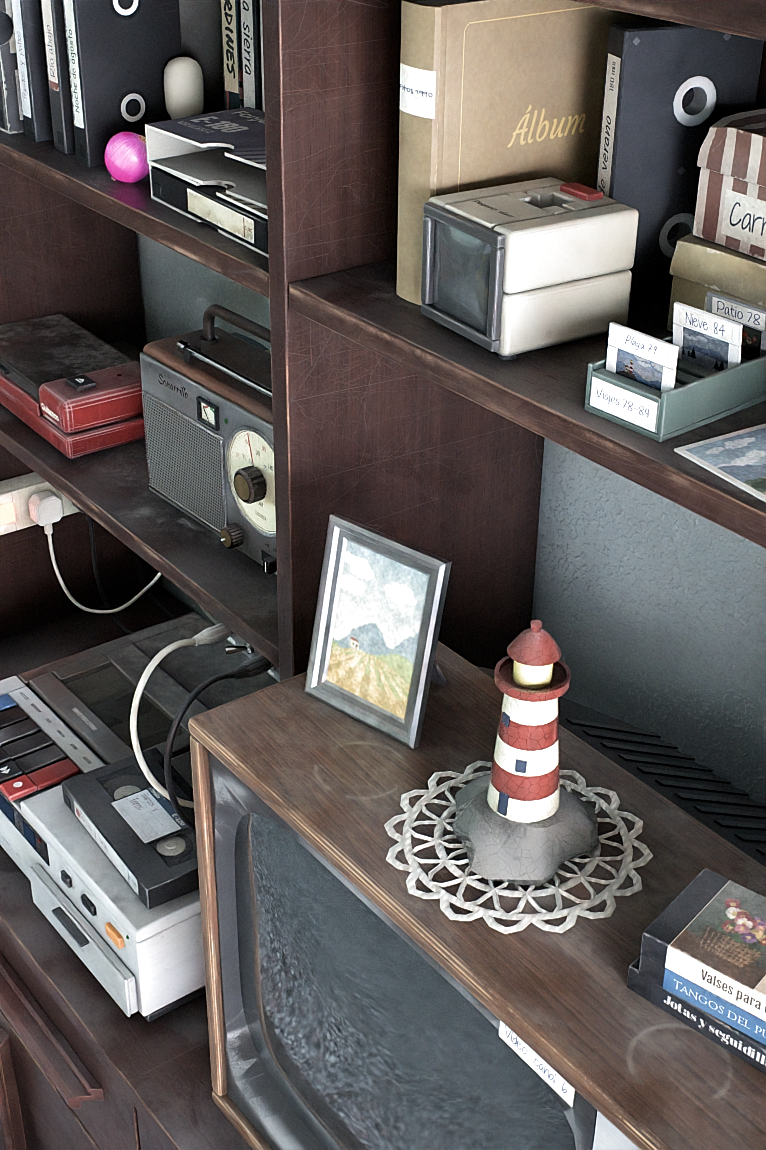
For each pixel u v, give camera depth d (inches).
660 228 40.59
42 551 76.69
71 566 78.17
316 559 48.11
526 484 52.83
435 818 38.82
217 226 46.87
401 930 36.66
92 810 56.46
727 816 41.87
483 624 54.53
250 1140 48.57
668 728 52.02
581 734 44.02
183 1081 52.66
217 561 55.24
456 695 43.73
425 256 39.02
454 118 39.03
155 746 61.28
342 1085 41.96
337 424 46.32
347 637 42.43
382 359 46.36
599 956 34.61
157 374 55.79
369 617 41.76
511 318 37.16
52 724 62.87
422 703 40.92
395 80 42.40
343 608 42.33
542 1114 34.69
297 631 48.91
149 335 75.10
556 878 36.84
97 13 51.26
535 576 55.54
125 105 53.25
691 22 28.69
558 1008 33.20
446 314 39.04
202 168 48.44
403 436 48.24
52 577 77.72
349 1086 41.57
